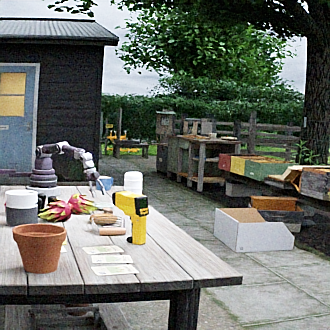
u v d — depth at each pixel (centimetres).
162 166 867.0
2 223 173.0
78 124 700.8
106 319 195.8
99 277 120.5
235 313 257.2
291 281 312.3
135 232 153.9
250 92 2229.4
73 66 685.9
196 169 790.8
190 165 733.0
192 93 2178.8
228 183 666.6
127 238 156.2
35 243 116.4
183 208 565.3
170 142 820.7
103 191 209.9
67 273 122.0
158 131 1200.0
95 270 125.3
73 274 121.6
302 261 359.6
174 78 2200.3
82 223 180.5
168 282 120.4
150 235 167.1
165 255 143.2
